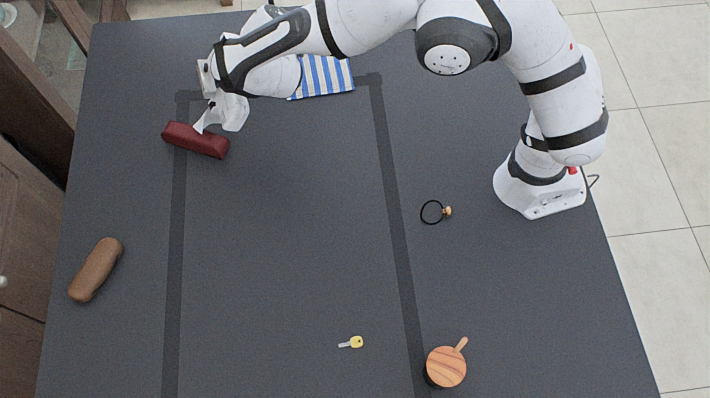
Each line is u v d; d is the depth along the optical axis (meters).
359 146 1.323
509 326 1.117
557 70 0.826
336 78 1.394
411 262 1.184
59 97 1.704
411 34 1.490
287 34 0.847
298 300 1.146
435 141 1.328
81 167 1.302
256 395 1.059
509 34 0.768
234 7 2.630
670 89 2.382
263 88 0.989
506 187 1.218
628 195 2.140
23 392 1.393
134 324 1.125
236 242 1.209
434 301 1.143
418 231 1.218
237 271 1.177
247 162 1.304
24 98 1.602
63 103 1.726
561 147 0.904
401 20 0.789
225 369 1.082
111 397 1.058
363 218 1.233
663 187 2.155
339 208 1.246
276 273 1.174
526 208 1.214
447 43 0.735
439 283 1.161
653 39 2.518
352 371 1.078
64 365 1.087
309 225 1.226
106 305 1.144
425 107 1.376
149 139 1.337
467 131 1.341
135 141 1.335
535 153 1.063
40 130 1.755
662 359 1.847
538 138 1.053
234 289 1.158
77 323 1.126
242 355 1.094
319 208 1.246
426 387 1.063
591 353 1.091
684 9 2.606
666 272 1.991
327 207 1.247
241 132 1.345
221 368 1.083
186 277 1.172
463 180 1.277
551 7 0.769
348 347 1.100
